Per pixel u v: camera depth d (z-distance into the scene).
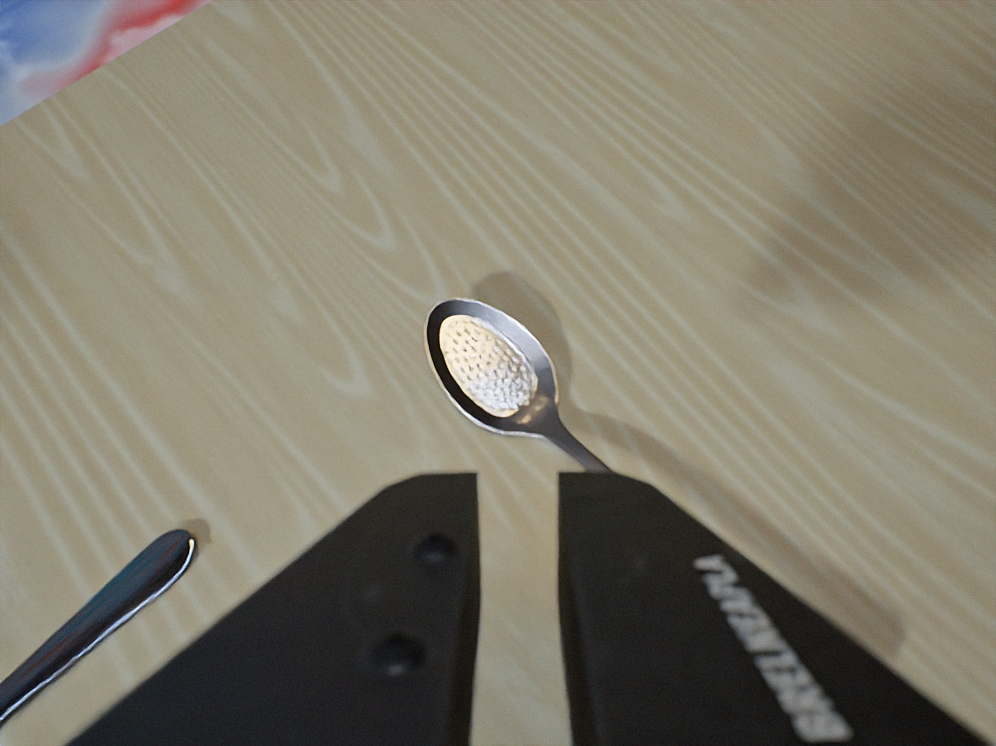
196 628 0.187
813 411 0.203
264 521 0.197
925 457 0.196
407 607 0.079
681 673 0.068
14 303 0.227
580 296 0.220
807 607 0.079
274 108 0.254
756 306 0.216
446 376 0.204
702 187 0.234
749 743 0.060
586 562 0.088
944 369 0.206
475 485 0.111
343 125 0.250
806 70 0.251
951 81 0.246
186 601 0.189
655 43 0.259
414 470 0.201
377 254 0.229
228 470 0.203
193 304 0.224
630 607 0.079
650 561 0.088
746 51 0.256
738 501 0.194
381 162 0.243
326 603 0.081
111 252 0.233
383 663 0.069
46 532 0.198
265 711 0.064
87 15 0.279
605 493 0.107
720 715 0.063
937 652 0.177
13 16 0.281
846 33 0.257
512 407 0.205
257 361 0.216
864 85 0.247
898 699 0.065
